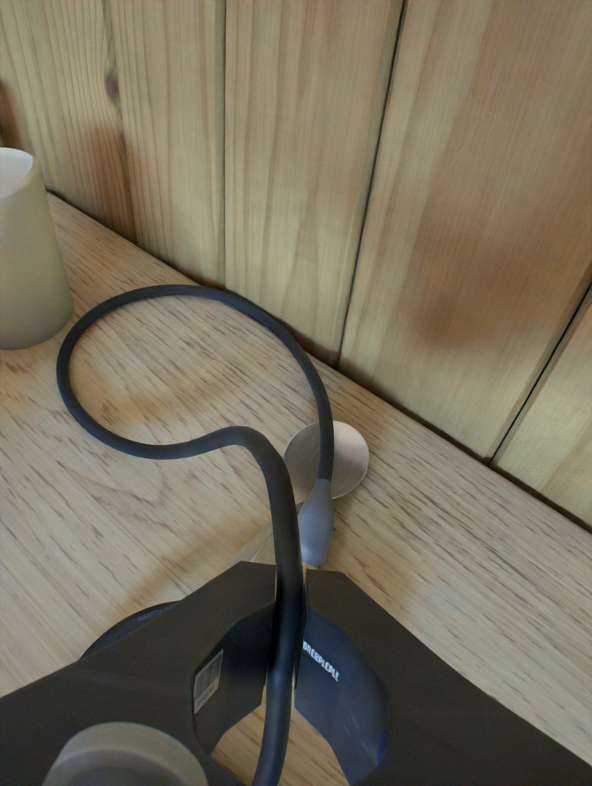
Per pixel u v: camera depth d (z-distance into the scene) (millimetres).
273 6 191
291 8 187
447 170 188
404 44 170
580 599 210
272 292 290
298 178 234
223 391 267
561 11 136
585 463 221
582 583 215
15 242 230
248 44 208
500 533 229
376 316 252
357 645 94
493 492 243
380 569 213
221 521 220
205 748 89
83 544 205
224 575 117
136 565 203
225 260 300
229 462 239
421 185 198
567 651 195
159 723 65
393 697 78
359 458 239
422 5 158
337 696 98
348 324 267
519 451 242
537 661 192
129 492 224
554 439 225
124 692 70
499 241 191
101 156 321
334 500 232
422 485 242
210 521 219
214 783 56
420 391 261
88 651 172
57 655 176
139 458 236
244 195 261
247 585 114
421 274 222
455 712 75
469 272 207
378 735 81
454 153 183
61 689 68
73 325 287
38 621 183
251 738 166
